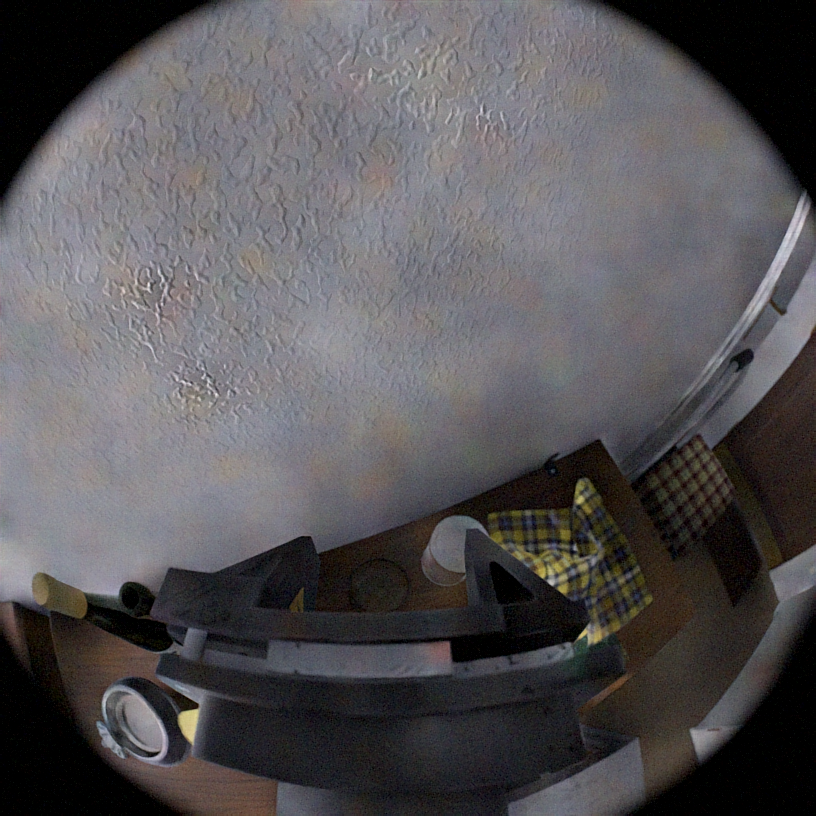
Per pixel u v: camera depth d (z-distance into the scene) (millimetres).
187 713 287
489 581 104
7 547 212
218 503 334
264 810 248
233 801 246
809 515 848
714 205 249
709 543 1233
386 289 218
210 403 229
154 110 79
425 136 143
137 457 233
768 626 903
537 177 183
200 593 74
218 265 158
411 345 269
